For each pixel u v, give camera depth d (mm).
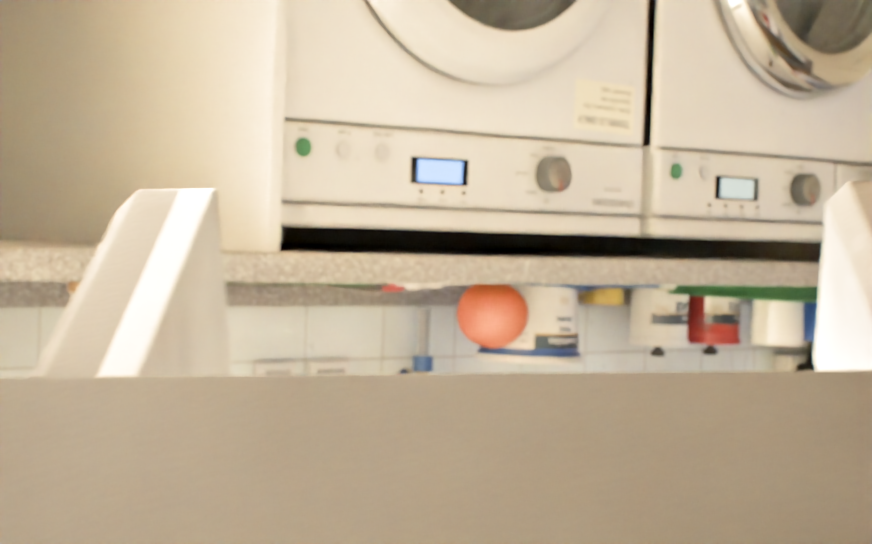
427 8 2300
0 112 2563
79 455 120
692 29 2683
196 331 178
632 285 2595
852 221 179
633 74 2608
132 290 166
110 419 123
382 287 2589
